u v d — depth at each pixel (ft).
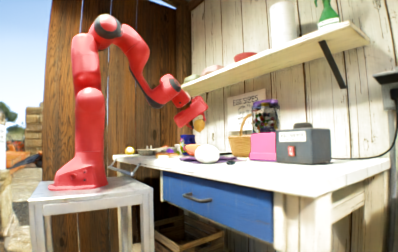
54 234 4.275
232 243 4.703
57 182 2.623
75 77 2.872
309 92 3.421
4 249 5.192
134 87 5.476
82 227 4.605
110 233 4.938
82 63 2.838
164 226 5.728
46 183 3.028
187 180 2.470
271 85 4.004
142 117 5.552
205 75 4.257
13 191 13.459
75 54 2.839
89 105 2.645
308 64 3.433
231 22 4.843
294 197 1.487
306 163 2.142
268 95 4.042
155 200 5.629
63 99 4.548
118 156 4.451
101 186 2.848
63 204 2.245
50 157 4.348
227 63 4.932
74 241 4.486
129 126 5.351
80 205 2.331
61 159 4.467
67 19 4.631
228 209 1.939
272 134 2.559
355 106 2.881
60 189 2.567
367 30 2.728
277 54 3.095
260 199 1.665
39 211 2.116
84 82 2.945
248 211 1.756
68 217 4.462
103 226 4.863
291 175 1.533
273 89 3.957
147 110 5.639
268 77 4.047
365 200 2.481
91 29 2.987
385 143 2.580
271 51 3.050
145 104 5.617
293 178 1.424
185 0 6.432
